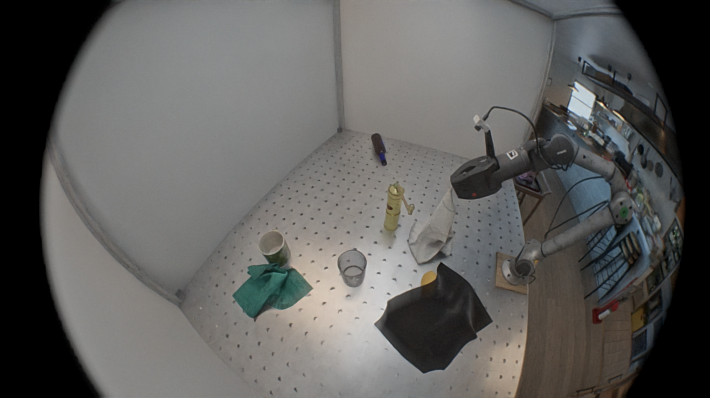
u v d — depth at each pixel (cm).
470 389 31.7
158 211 37.4
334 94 107.1
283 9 48.3
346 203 79.5
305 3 54.9
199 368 22.6
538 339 93.5
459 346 40.9
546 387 59.6
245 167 68.1
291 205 78.9
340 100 111.2
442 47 70.2
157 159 33.7
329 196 82.4
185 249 49.2
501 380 31.1
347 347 43.2
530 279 133.6
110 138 16.9
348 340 44.5
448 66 75.8
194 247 52.9
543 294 120.4
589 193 159.6
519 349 36.3
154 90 25.0
